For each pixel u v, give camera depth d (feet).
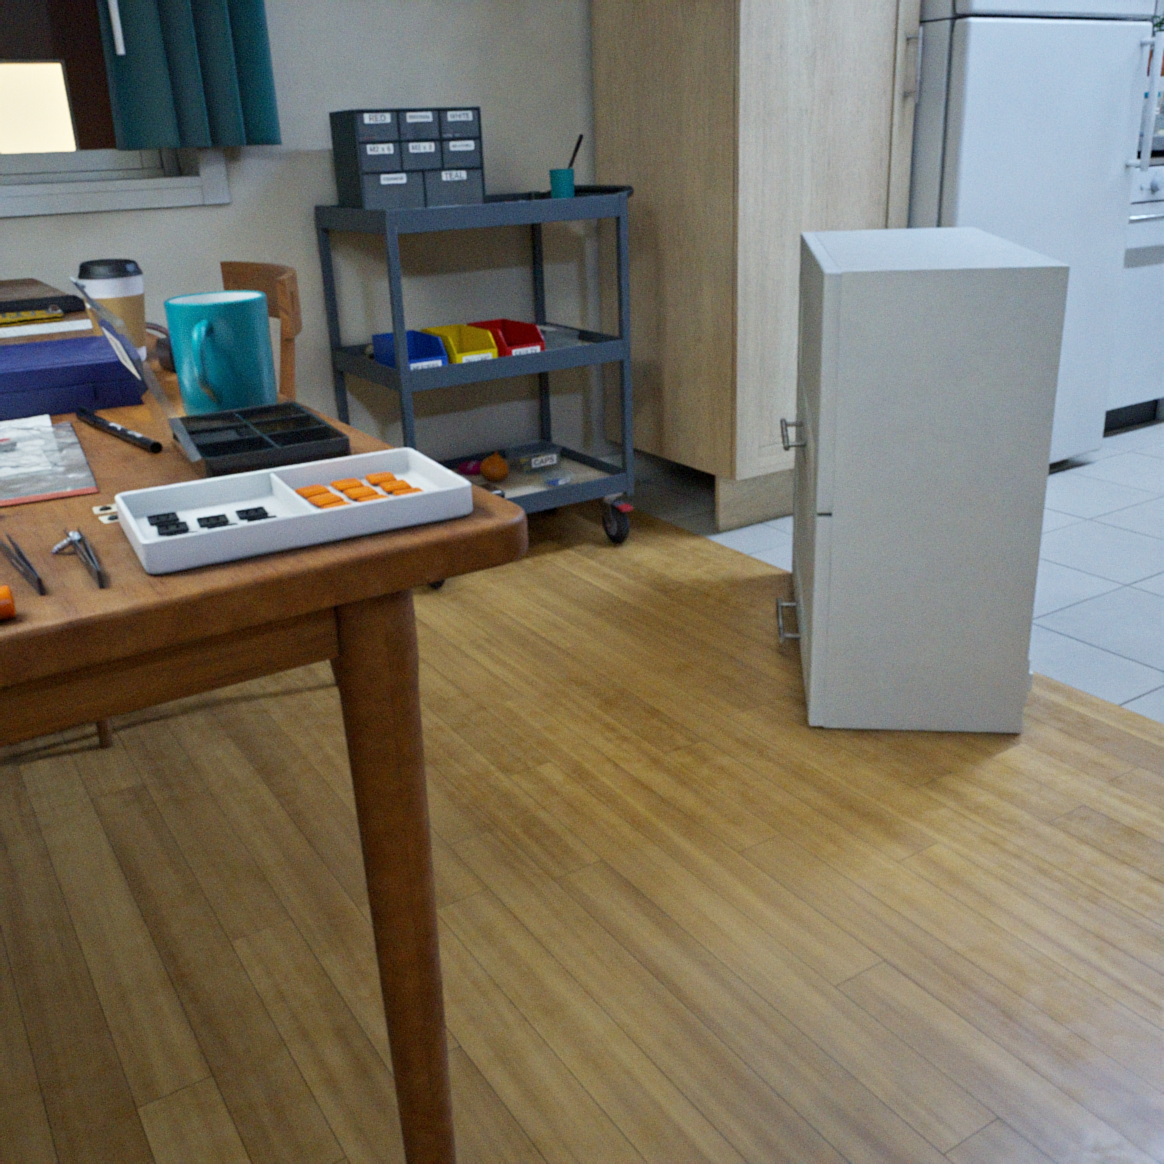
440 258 9.625
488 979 4.645
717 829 5.587
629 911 5.019
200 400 3.088
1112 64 9.784
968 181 9.258
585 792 5.952
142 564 2.054
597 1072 4.158
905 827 5.540
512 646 7.722
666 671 7.266
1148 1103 3.930
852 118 9.069
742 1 8.211
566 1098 4.051
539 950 4.800
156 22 7.538
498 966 4.717
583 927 4.929
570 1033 4.346
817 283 6.113
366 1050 4.305
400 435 9.875
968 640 6.195
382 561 2.114
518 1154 3.834
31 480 2.672
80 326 5.143
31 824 5.873
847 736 6.395
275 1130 3.969
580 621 8.079
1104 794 5.742
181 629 1.948
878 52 9.026
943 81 9.121
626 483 9.443
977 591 6.093
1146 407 12.680
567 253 10.250
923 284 5.591
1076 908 4.919
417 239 9.473
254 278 7.347
